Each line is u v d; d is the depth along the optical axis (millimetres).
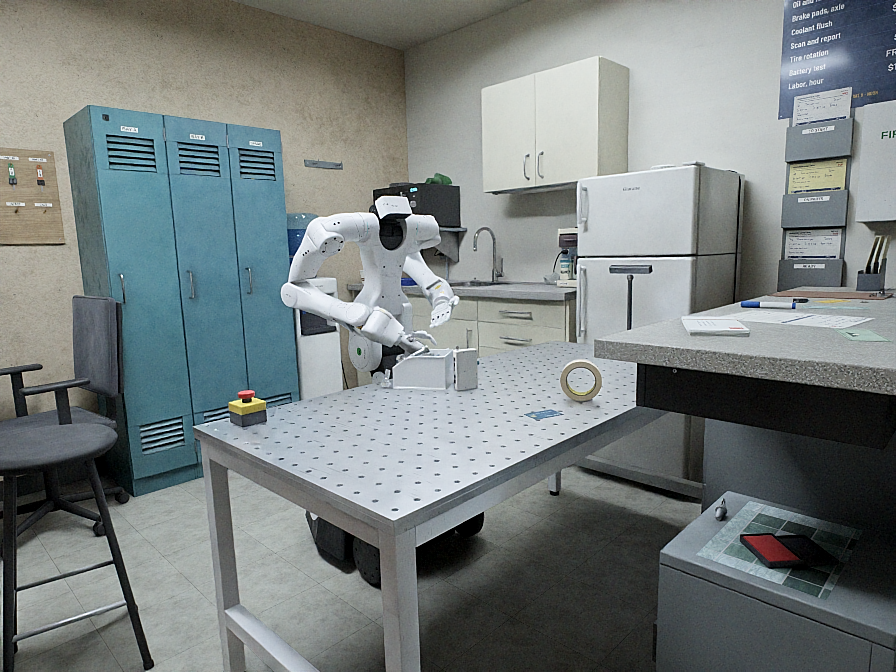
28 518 2329
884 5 2300
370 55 4040
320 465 1158
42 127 2734
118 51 2933
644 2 2971
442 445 1255
